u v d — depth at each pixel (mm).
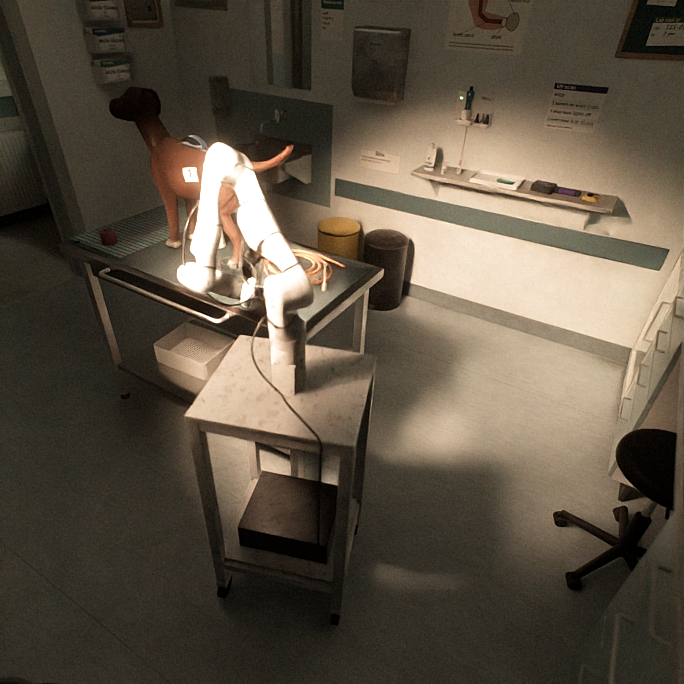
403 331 3113
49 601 1689
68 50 2913
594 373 2831
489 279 3104
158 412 2437
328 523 1597
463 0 2465
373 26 2688
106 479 2099
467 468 2219
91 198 3319
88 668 1532
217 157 1257
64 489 2053
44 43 2798
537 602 1743
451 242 3116
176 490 2064
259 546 1612
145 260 1915
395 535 1929
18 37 2680
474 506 2054
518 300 3072
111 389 2563
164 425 2366
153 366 2375
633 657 1033
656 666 908
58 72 2903
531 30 2383
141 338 2943
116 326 3037
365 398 1292
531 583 1798
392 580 1782
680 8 2085
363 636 1627
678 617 833
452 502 2066
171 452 2231
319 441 1156
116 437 2294
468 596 1748
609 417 2534
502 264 3012
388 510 2021
